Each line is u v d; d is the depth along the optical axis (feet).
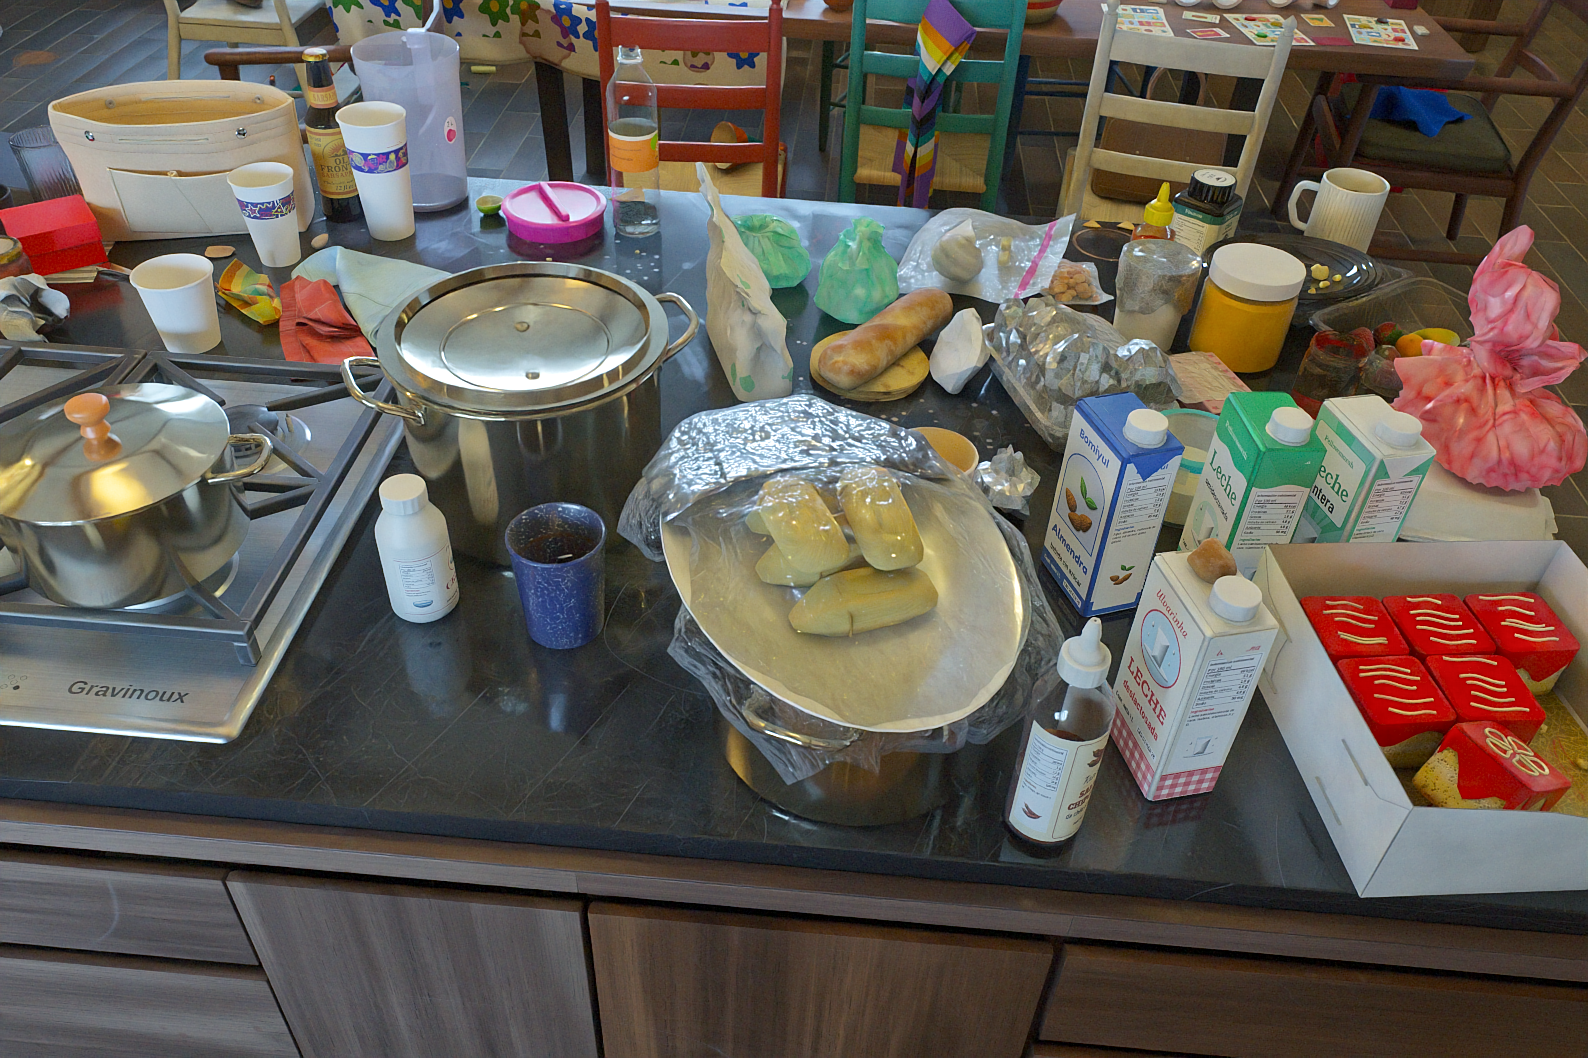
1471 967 3.150
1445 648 3.481
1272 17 10.382
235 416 4.308
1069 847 3.184
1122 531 3.634
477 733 3.399
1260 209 13.325
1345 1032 3.394
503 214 5.845
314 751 3.328
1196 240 5.701
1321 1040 3.430
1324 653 3.239
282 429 4.430
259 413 4.331
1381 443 3.533
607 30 8.403
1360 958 3.162
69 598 3.446
